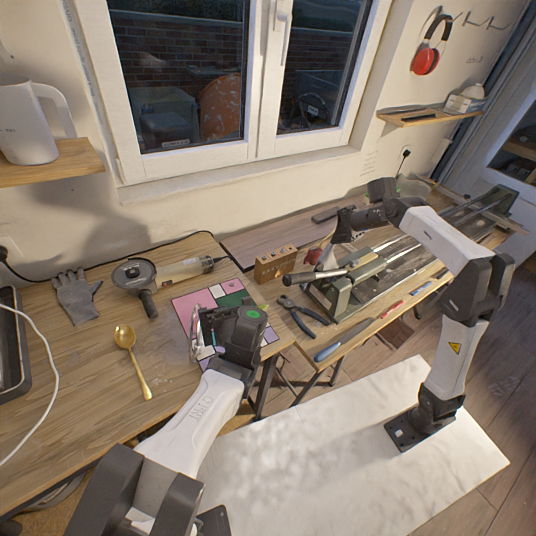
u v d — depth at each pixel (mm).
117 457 229
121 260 977
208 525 515
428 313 2098
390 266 1184
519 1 1371
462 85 1566
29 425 599
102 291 873
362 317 1028
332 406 704
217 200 1099
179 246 1061
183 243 1075
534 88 2029
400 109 1384
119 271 826
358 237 791
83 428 605
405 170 1833
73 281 855
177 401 666
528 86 2052
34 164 581
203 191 1033
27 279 829
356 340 954
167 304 865
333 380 1517
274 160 1212
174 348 762
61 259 887
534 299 2335
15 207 726
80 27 646
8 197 704
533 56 2053
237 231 1283
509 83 2206
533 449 1483
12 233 761
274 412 1482
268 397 1535
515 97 2175
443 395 580
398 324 1741
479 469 637
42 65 590
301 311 1011
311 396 1563
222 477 577
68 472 559
